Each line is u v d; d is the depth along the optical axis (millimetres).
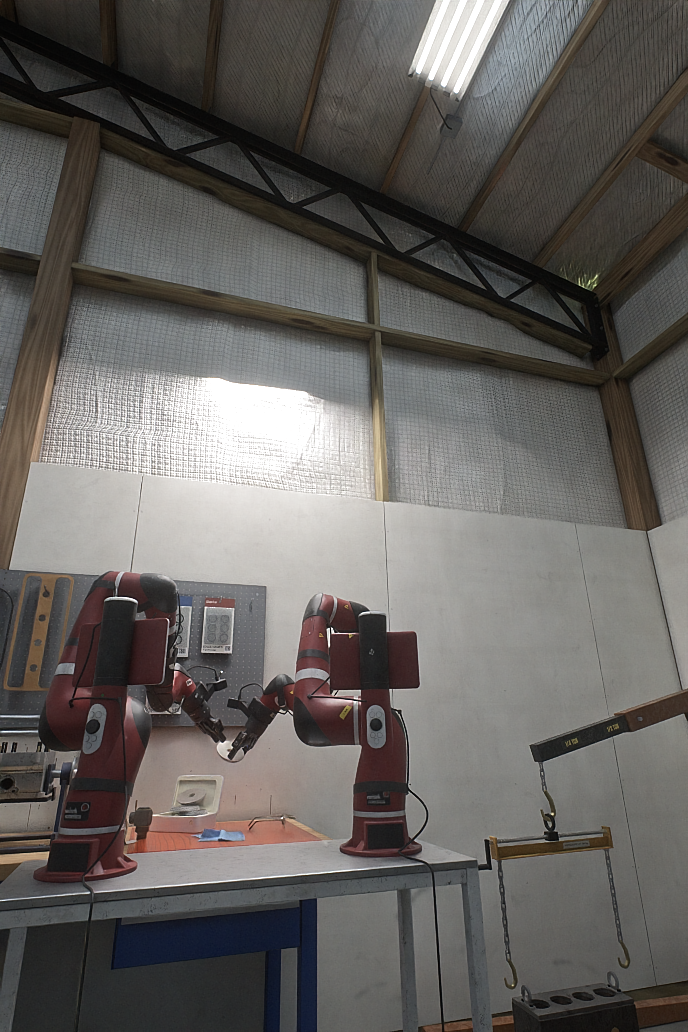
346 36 3215
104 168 3424
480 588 3032
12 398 2632
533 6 2929
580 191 3702
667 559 3373
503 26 3029
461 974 2349
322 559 2815
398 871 1257
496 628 2975
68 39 3555
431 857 1349
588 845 2161
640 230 3839
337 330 3466
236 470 2970
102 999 1980
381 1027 2199
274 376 3249
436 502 3291
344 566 2838
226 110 3718
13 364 2818
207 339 3201
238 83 3559
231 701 2131
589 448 3827
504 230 4041
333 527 2895
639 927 2645
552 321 3939
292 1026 2116
